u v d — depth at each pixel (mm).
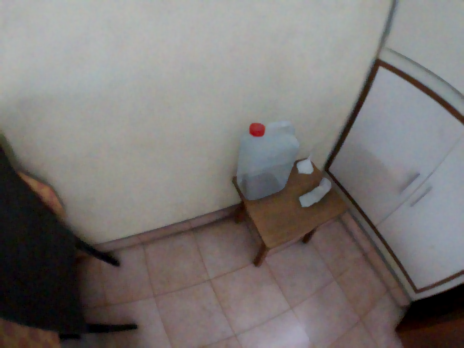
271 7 341
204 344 551
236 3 306
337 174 1070
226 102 516
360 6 393
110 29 218
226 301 714
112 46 249
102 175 460
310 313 705
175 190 686
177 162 592
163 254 815
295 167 810
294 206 664
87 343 345
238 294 746
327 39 475
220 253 878
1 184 115
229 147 659
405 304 650
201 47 361
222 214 980
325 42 482
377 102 695
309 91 625
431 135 497
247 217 1049
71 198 431
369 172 847
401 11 382
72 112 285
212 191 804
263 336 614
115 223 638
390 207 760
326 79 612
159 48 314
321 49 499
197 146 586
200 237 921
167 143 519
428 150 525
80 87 262
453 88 353
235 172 782
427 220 568
